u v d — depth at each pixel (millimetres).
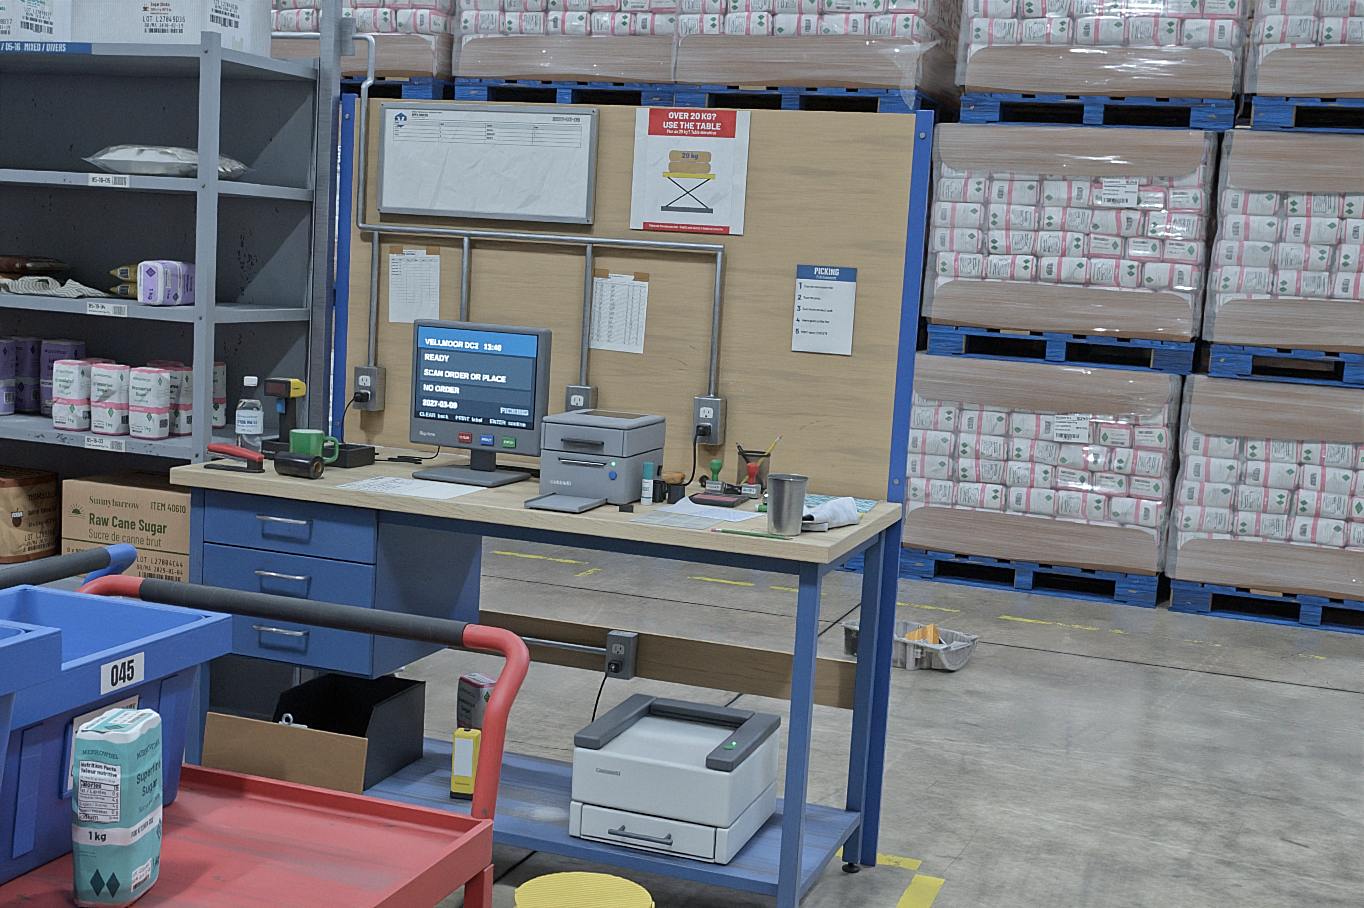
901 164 3911
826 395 4027
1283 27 7083
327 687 4257
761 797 3826
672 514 3604
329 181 4388
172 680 1859
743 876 3558
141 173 4170
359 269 4429
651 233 4139
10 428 4253
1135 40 7371
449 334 3943
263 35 4288
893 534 4003
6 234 4802
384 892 1638
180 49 3971
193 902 1640
